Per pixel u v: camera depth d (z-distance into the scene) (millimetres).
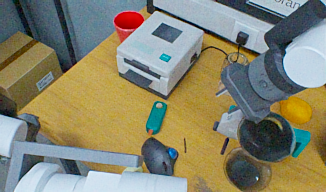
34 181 203
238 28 1041
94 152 212
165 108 956
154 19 1046
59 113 960
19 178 210
